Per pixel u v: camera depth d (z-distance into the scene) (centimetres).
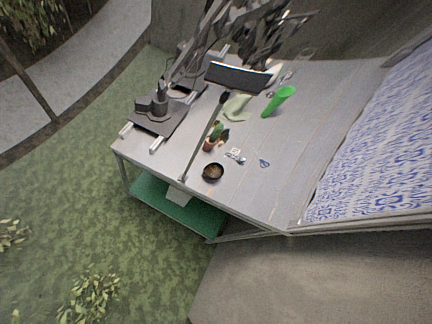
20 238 153.3
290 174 79.3
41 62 265.5
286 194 75.0
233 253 113.5
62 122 221.2
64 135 211.2
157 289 132.6
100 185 178.3
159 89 82.3
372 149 70.5
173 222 158.0
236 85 37.7
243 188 76.9
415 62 91.3
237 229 129.6
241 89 37.6
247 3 70.8
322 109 94.2
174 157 86.1
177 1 242.6
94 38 292.5
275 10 73.2
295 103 97.7
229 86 38.3
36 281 137.5
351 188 65.3
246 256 98.6
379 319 49.6
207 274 131.5
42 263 143.3
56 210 165.4
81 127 217.7
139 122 91.4
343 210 60.9
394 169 60.5
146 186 149.8
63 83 251.4
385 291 51.4
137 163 87.7
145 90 248.5
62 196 172.5
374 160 66.8
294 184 77.0
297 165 81.3
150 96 100.2
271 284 73.8
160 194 145.8
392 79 92.7
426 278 49.3
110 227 156.5
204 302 112.5
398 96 82.6
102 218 160.8
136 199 169.9
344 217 59.5
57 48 279.4
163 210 138.7
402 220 46.6
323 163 81.0
